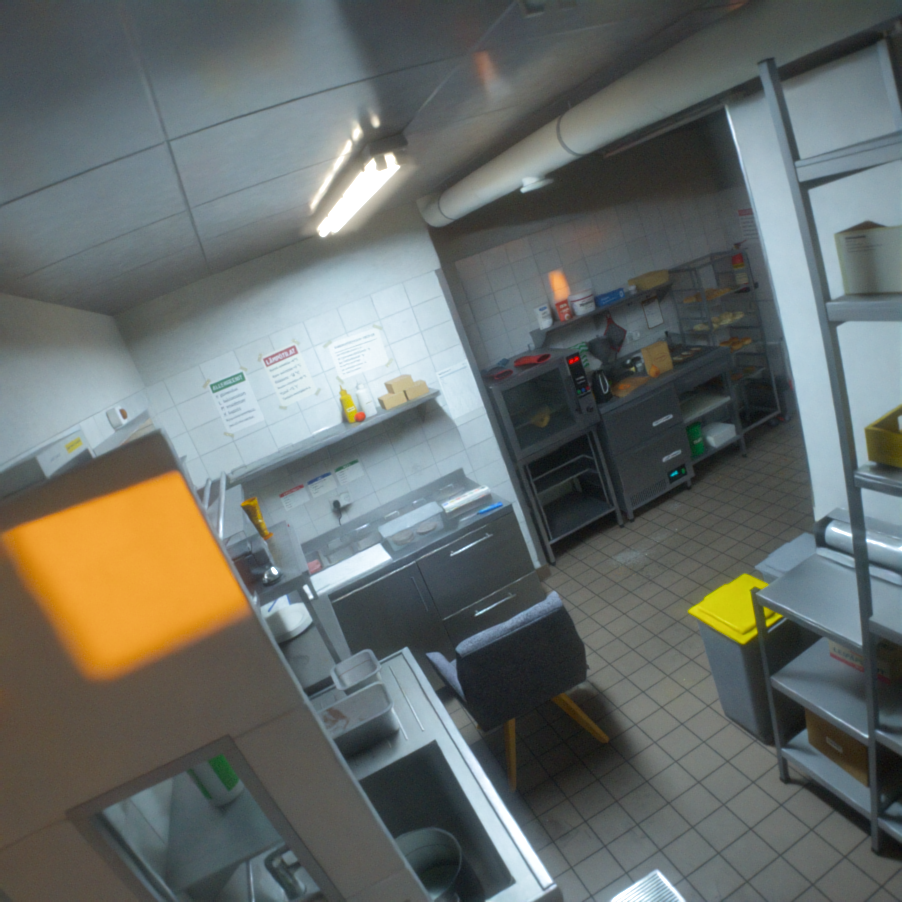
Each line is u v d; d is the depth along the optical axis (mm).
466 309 4427
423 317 3602
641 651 3183
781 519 3799
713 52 1305
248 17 687
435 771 1815
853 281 1175
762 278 4970
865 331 1598
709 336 5200
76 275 1719
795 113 1484
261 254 3165
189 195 1418
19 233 1107
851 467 1326
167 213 1496
